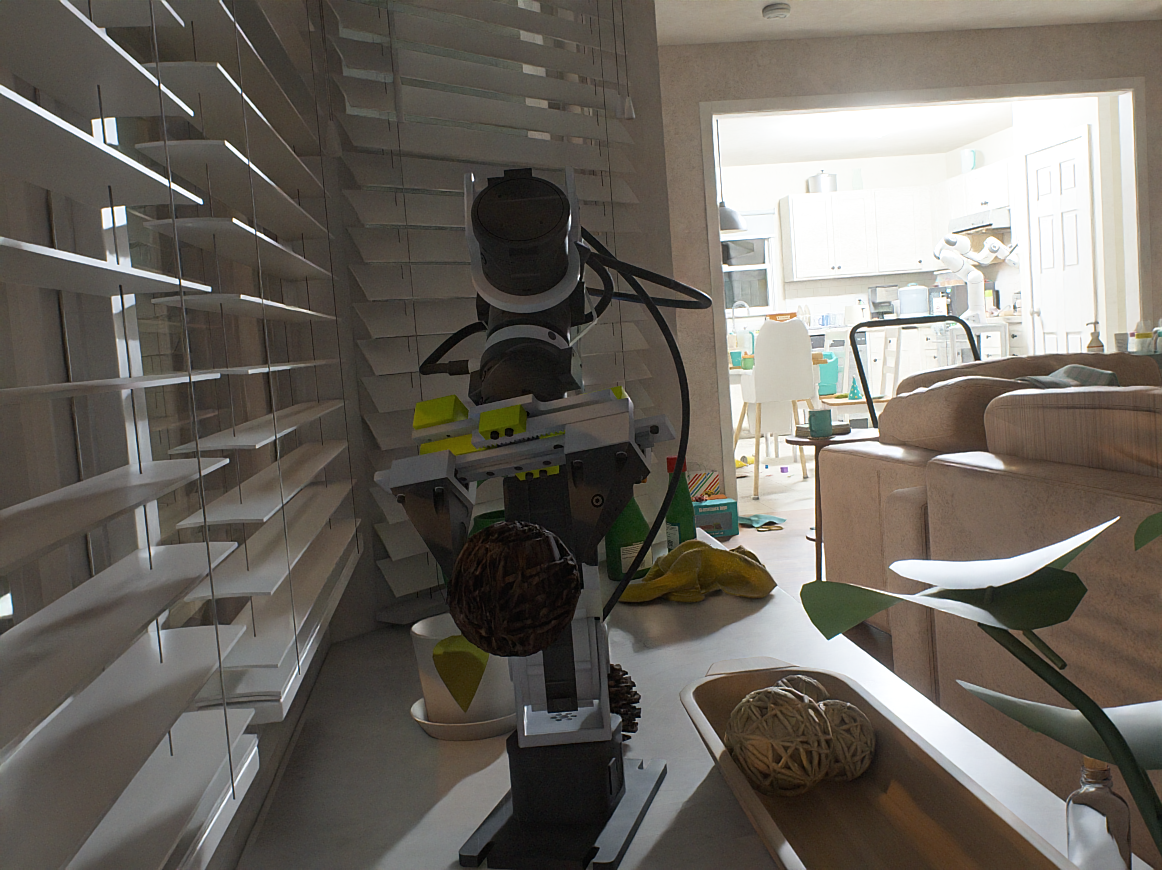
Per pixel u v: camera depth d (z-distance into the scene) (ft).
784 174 34.604
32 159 1.764
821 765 3.006
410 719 4.195
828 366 27.088
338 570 4.263
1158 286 20.415
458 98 5.950
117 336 2.436
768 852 2.923
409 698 4.449
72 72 1.951
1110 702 6.408
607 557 6.283
